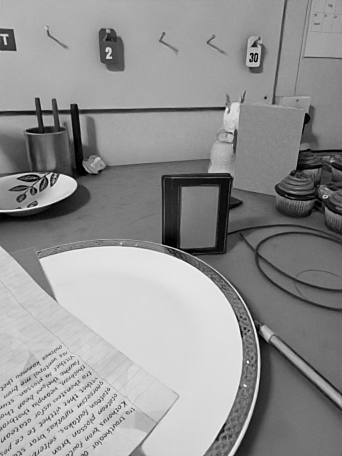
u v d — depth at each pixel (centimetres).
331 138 86.2
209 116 73.0
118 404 21.1
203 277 32.1
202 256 38.9
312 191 48.0
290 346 27.1
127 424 19.8
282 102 73.7
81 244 36.5
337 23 74.1
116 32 59.7
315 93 79.5
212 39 65.7
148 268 34.2
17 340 25.2
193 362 24.2
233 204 50.9
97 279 32.8
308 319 29.9
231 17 65.3
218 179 35.4
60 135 55.4
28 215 47.2
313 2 70.5
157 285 32.2
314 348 27.0
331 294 33.2
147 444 19.0
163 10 60.9
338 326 29.3
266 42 69.5
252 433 20.7
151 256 35.4
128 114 67.2
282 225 46.1
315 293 33.3
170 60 64.6
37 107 56.2
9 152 62.7
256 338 24.9
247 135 54.8
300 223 47.4
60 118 63.3
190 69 66.5
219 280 31.4
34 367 23.2
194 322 27.8
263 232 44.7
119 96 64.1
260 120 53.0
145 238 42.3
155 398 21.5
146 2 59.5
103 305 29.4
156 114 69.0
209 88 69.2
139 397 21.6
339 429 21.1
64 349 24.8
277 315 30.3
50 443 18.5
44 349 24.6
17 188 52.8
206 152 76.1
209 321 27.6
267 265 37.6
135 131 68.9
